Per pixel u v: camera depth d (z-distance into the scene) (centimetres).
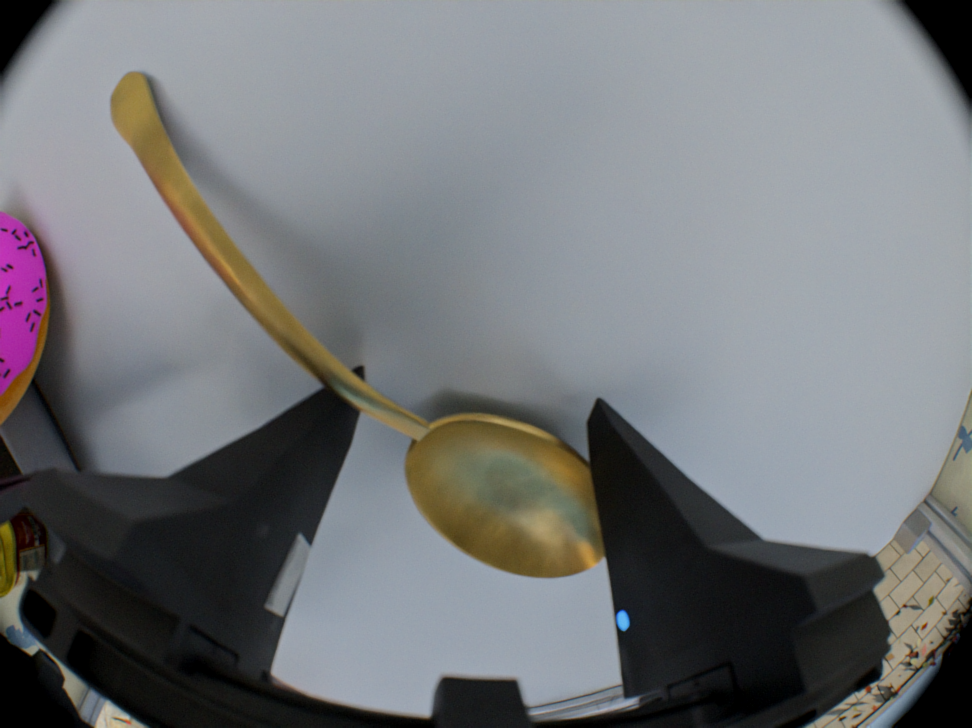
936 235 9.0
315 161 8.2
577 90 7.8
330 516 12.7
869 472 15.3
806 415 12.4
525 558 12.0
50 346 9.2
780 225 9.2
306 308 9.7
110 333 9.4
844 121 7.5
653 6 6.6
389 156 8.3
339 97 7.6
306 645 17.6
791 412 12.2
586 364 10.8
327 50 7.0
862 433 13.5
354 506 12.5
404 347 10.3
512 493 12.1
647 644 5.9
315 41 6.8
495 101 7.9
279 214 8.6
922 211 8.6
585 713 22.0
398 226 9.0
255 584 5.2
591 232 9.3
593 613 16.6
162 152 6.1
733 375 11.2
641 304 10.1
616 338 10.5
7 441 5.8
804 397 12.0
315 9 6.4
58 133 6.0
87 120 6.2
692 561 5.4
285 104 7.4
